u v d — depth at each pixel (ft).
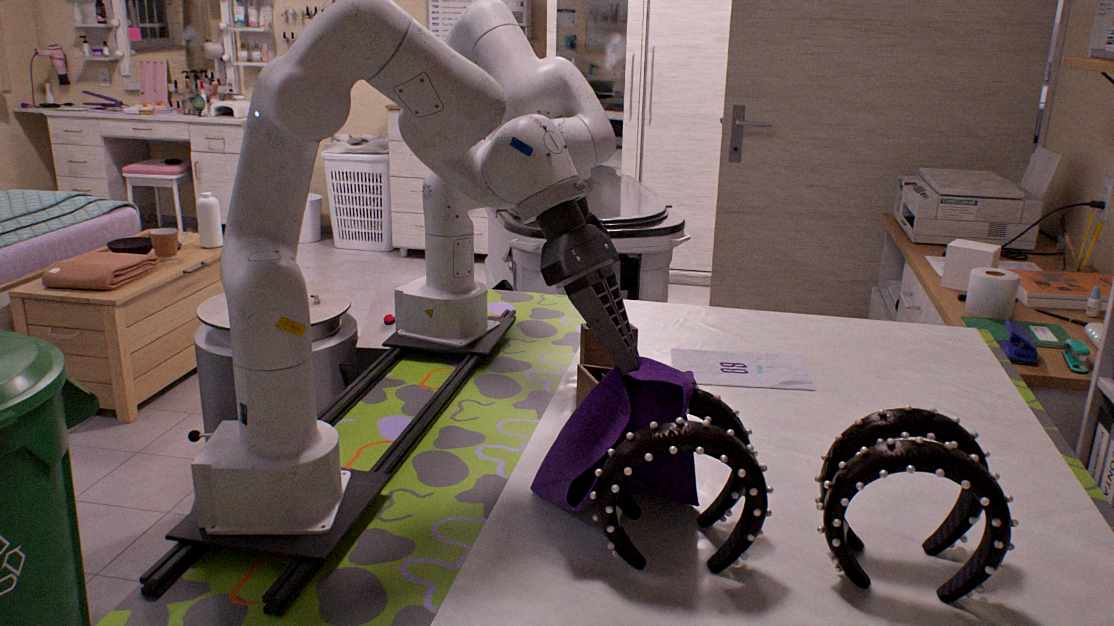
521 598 2.953
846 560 3.004
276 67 2.894
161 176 17.993
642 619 2.864
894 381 4.748
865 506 3.545
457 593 2.971
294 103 2.804
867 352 5.143
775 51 10.670
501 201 3.344
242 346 3.005
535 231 8.699
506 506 3.490
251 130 3.212
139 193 19.369
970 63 10.350
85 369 10.484
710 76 15.077
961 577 2.959
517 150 3.173
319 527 3.143
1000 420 4.319
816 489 3.663
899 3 10.287
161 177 18.000
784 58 10.676
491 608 2.901
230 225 3.283
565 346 5.143
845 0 10.374
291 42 18.110
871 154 10.836
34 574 5.997
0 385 5.600
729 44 10.734
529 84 4.109
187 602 2.903
